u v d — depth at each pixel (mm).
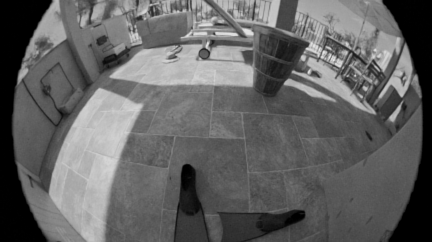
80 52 750
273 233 362
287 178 528
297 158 596
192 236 356
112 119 738
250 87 990
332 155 590
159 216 404
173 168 557
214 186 513
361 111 974
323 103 943
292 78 1181
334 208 331
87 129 662
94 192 392
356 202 209
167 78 1066
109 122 718
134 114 772
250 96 912
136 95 912
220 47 1690
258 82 882
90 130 658
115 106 830
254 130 713
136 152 592
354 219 173
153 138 657
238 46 1779
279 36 488
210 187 510
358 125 784
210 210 444
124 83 1061
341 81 1419
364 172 221
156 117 757
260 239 351
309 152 616
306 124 756
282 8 634
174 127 711
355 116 878
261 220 404
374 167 171
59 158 424
